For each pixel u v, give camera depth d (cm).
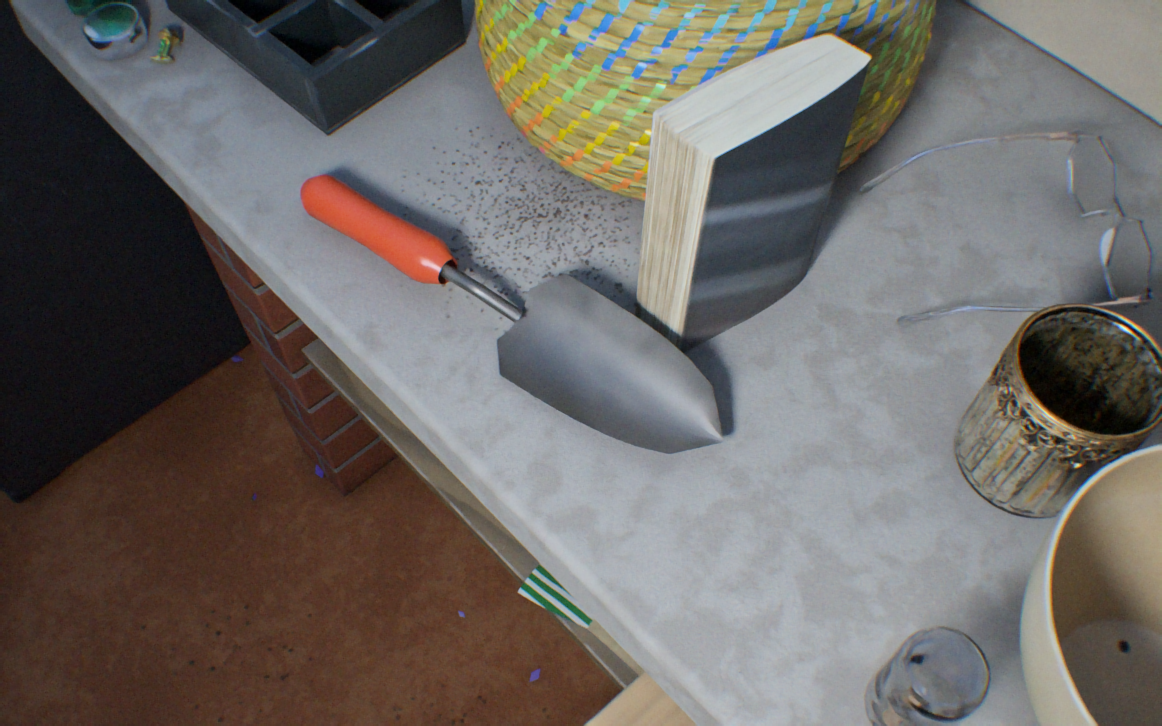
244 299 116.3
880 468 60.3
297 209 70.5
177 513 151.4
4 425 135.1
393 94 76.2
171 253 136.0
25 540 149.1
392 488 153.6
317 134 74.1
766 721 52.8
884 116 67.2
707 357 64.3
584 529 58.2
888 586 56.6
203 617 143.3
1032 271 67.9
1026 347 56.6
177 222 132.9
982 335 65.2
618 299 66.7
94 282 129.7
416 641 141.6
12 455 140.2
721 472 60.1
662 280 59.9
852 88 53.3
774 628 55.3
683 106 51.2
